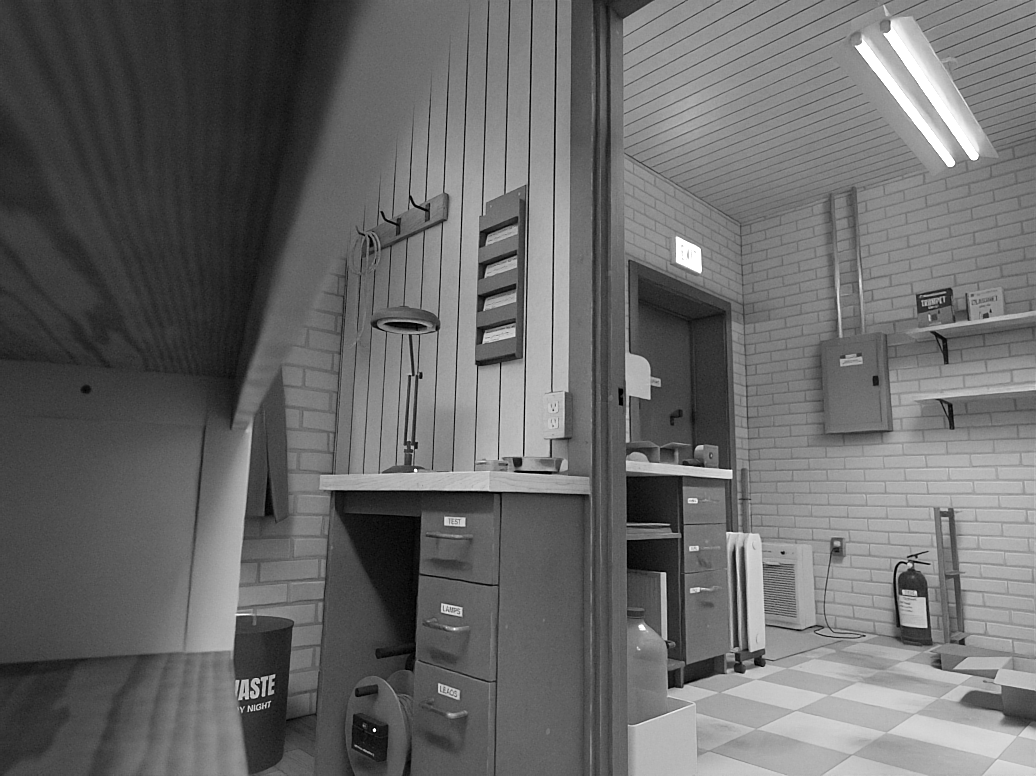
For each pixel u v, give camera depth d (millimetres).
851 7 2798
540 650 1420
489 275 1935
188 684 590
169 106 229
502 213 1904
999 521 3616
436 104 2277
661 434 4419
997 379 3705
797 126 3684
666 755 1728
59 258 381
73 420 702
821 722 2339
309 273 218
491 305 1913
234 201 302
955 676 3020
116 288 435
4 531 665
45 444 689
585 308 1645
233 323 518
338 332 2539
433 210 2170
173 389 740
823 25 2906
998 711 2508
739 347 4762
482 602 1361
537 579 1436
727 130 3737
